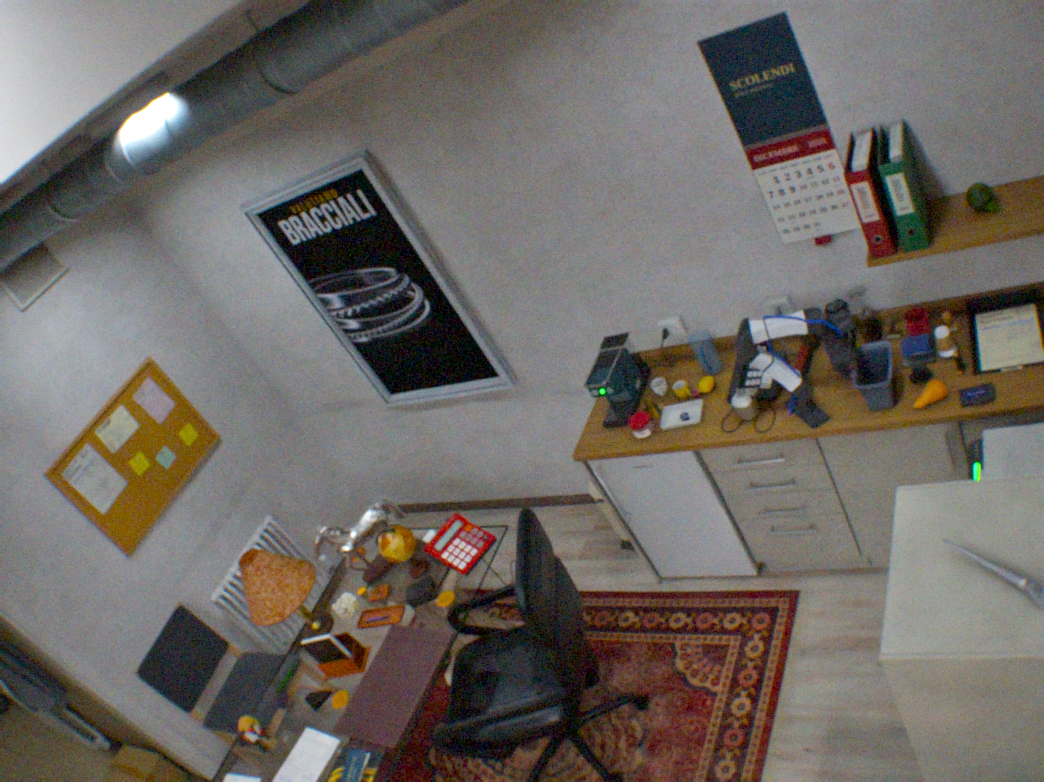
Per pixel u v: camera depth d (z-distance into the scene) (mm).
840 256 2912
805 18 2398
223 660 4272
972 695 1561
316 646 3137
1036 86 2241
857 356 2699
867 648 2988
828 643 3095
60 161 3920
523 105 2989
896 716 2716
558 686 2933
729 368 3271
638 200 3085
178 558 4166
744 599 3466
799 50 2470
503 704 2978
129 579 3919
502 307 3726
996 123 2368
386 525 3575
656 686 3346
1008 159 2426
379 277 3877
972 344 2667
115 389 4025
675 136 2848
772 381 3021
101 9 1036
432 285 3783
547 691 2933
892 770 2573
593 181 3102
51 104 1202
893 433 2668
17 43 1138
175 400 4292
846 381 2872
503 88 2970
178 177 3939
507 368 3959
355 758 2785
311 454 5010
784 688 3040
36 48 1130
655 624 3606
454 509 5001
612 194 3110
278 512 4742
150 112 2076
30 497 3578
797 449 2885
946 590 1620
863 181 2380
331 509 5069
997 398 2448
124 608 3868
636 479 3339
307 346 4466
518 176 3213
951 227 2456
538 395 4035
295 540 4808
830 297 3045
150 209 4187
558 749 3333
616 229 3212
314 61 1745
